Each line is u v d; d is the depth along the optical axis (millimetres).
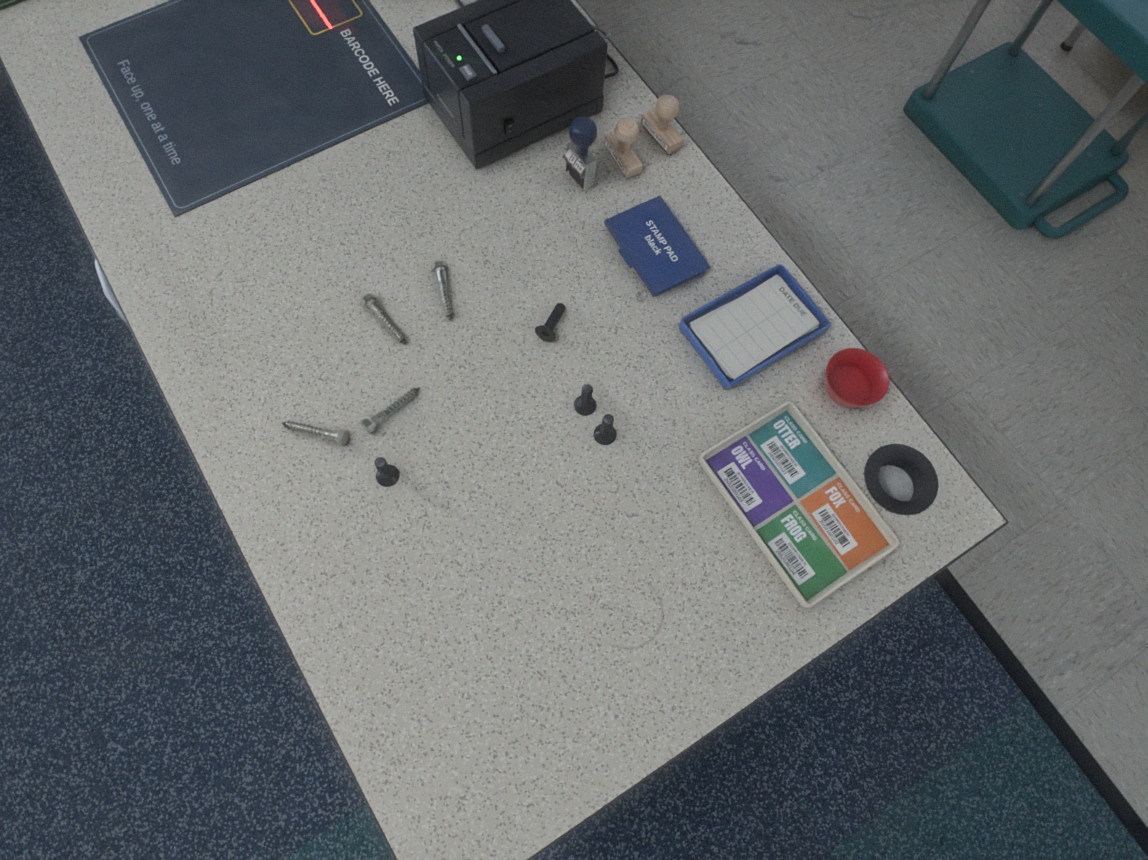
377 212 976
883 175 1961
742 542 849
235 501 842
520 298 941
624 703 787
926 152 1992
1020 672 1548
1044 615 1593
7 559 1548
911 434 901
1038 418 1746
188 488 1614
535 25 944
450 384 899
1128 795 1479
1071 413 1753
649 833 1426
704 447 885
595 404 895
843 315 1817
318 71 1047
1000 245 1903
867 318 1817
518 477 864
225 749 1446
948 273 1868
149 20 1067
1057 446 1724
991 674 1548
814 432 881
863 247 1884
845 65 2083
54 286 1762
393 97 1037
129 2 1080
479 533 841
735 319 929
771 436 888
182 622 1521
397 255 955
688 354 925
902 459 893
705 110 2009
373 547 831
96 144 995
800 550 843
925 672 1544
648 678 796
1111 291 1870
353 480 855
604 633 810
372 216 973
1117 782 1486
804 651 811
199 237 953
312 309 925
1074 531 1657
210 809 1410
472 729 773
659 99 977
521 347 919
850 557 843
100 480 1612
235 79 1037
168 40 1056
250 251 949
